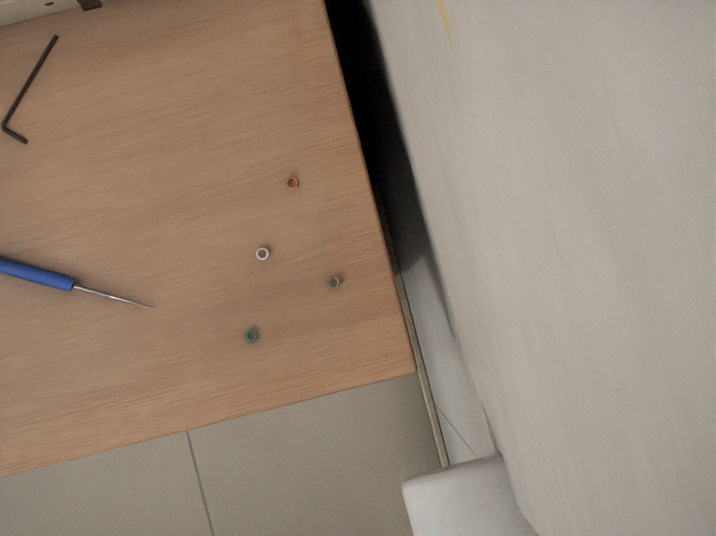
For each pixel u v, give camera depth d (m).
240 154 1.095
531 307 0.588
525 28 0.429
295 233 1.094
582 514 0.593
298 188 1.095
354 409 1.969
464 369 1.109
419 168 1.041
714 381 0.304
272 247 1.094
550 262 0.501
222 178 1.095
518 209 0.550
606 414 0.462
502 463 0.941
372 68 1.330
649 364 0.370
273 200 1.095
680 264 0.308
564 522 0.670
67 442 1.090
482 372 0.936
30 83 1.097
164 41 1.097
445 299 1.124
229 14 1.098
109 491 1.967
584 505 0.579
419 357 1.896
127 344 1.092
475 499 0.940
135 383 1.091
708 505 0.342
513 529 0.939
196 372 1.092
